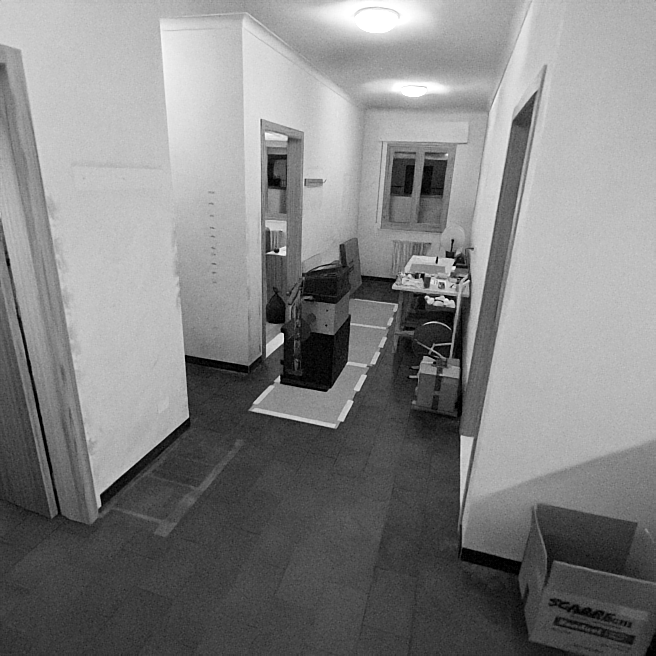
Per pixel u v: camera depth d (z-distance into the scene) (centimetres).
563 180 152.3
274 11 295.5
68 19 179.9
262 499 247.5
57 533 218.5
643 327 159.5
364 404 356.0
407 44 354.6
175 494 248.2
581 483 184.8
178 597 188.7
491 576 205.7
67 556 206.0
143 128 229.6
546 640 175.3
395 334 460.0
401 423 330.8
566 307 164.8
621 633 165.3
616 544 186.2
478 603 192.2
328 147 540.0
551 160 151.4
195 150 348.7
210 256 374.8
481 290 315.1
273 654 168.1
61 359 193.3
